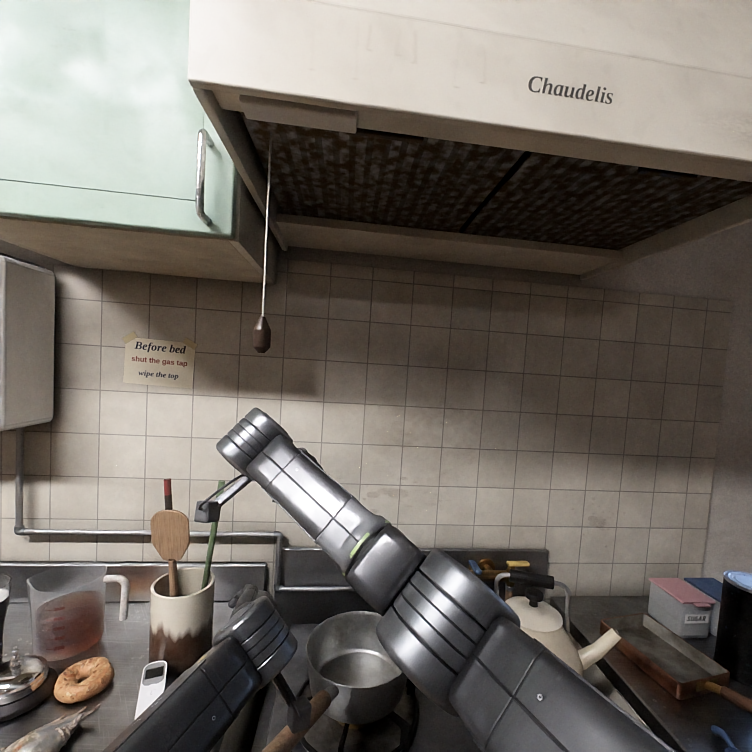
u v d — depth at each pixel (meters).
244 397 0.962
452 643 0.296
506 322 1.028
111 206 0.578
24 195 0.563
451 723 0.696
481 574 0.996
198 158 0.552
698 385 1.107
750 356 1.129
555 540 1.086
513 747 0.227
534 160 0.540
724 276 1.102
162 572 0.953
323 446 0.993
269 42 0.387
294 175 0.627
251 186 0.608
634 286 1.072
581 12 0.444
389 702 0.639
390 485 1.020
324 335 0.975
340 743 0.600
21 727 0.622
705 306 1.093
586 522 1.093
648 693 0.772
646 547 1.121
